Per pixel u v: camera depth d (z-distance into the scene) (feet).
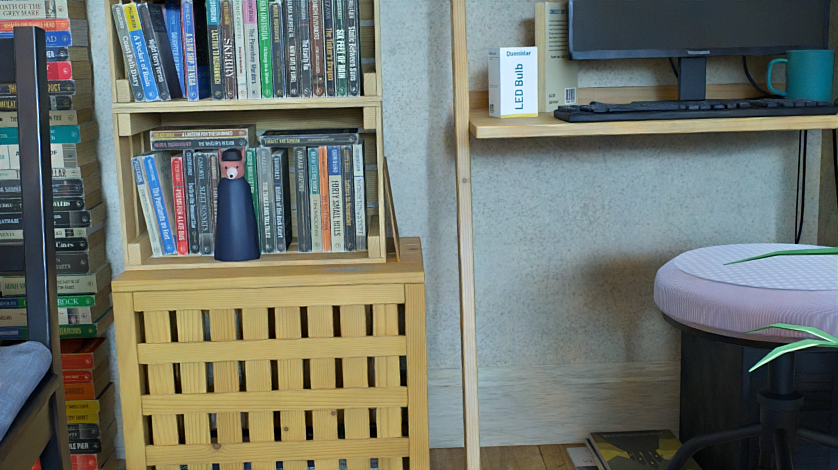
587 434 7.241
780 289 4.236
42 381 4.184
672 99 6.838
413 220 6.998
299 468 6.093
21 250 4.308
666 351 7.212
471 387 5.741
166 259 6.238
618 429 7.240
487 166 6.943
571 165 6.955
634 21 6.131
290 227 6.664
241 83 5.928
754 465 5.892
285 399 5.981
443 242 7.031
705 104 5.532
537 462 6.958
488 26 6.773
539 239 7.043
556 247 7.056
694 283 4.462
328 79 5.933
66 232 6.385
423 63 6.807
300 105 5.943
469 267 5.769
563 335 7.172
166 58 6.052
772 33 6.164
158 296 5.850
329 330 5.943
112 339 7.098
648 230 7.051
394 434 6.068
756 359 5.776
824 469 5.907
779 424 4.737
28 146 4.247
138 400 5.953
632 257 7.082
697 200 7.021
